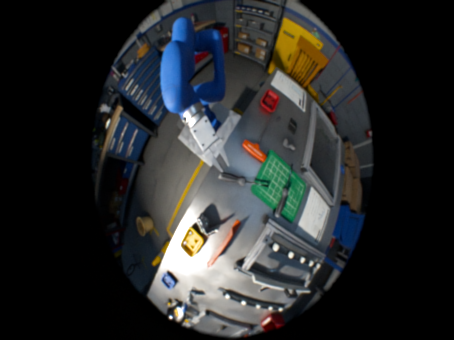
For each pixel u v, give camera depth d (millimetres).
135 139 828
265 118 381
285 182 325
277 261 259
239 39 1228
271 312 163
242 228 298
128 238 830
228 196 321
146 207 1042
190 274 244
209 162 510
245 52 1501
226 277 248
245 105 1367
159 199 1085
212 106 583
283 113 389
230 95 1409
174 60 113
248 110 388
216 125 506
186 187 1132
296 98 415
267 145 356
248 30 1114
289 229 288
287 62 1044
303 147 356
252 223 301
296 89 433
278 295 202
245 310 185
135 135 790
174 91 138
